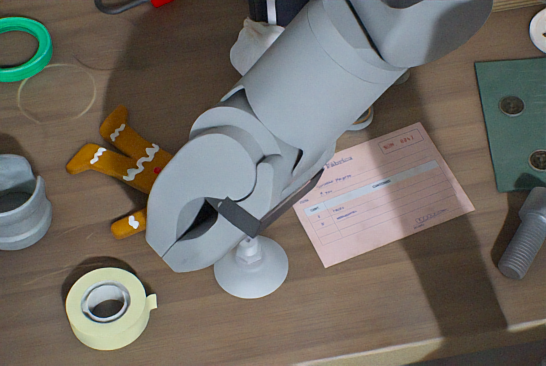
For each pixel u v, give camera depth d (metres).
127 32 1.068
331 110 0.717
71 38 1.067
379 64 0.696
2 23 1.066
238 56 1.006
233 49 1.012
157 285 0.925
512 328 0.893
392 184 0.965
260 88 0.731
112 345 0.892
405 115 1.003
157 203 0.792
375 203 0.956
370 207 0.954
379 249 0.933
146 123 1.011
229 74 1.036
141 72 1.042
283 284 0.920
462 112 1.002
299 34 0.707
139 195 0.972
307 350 0.889
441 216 0.946
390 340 0.890
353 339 0.892
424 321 0.897
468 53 1.037
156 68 1.044
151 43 1.060
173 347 0.895
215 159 0.752
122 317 0.889
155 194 0.789
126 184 0.978
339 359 0.886
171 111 1.017
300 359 0.885
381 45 0.671
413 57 0.684
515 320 0.894
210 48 1.053
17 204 0.972
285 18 1.052
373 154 0.982
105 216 0.962
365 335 0.893
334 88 0.705
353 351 0.887
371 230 0.942
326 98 0.710
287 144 0.749
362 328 0.897
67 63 1.051
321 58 0.697
